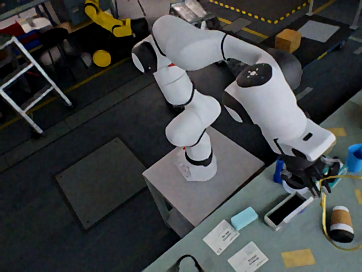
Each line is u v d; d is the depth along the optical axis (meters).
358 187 1.006
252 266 0.896
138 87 2.916
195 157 1.220
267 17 3.376
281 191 1.046
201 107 1.074
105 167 2.299
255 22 3.358
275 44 2.562
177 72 0.987
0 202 2.249
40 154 2.524
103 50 3.156
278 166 1.002
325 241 0.908
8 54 2.666
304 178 0.637
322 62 2.690
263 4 3.596
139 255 1.788
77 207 2.096
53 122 2.782
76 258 1.845
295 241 0.924
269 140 0.576
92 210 2.057
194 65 0.742
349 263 0.857
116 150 2.399
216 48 0.708
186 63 0.735
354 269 0.844
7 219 2.133
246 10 3.570
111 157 2.358
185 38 0.713
